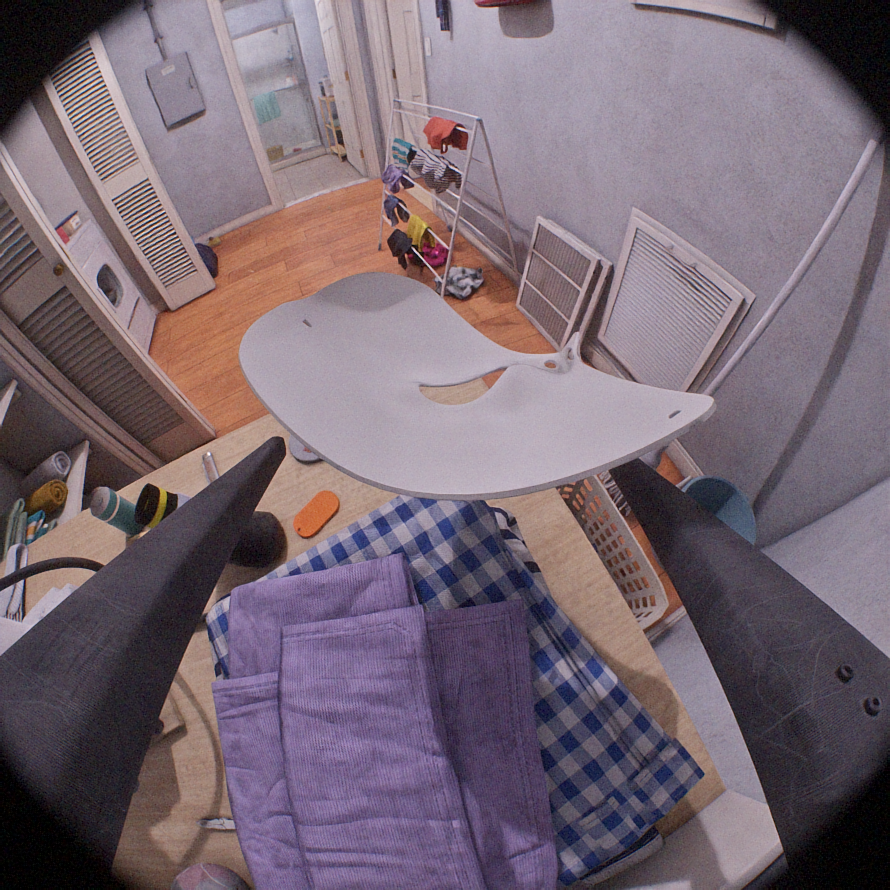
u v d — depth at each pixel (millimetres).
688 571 59
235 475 78
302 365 124
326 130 3423
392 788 125
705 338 924
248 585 192
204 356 1798
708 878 89
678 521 66
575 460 80
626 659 237
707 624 51
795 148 399
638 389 97
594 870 130
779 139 420
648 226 913
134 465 1151
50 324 719
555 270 1415
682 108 582
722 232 706
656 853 139
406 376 165
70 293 712
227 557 67
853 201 347
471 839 112
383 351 177
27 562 294
